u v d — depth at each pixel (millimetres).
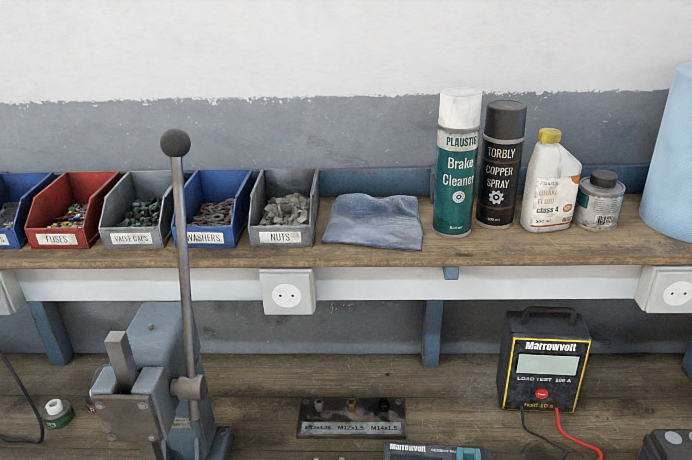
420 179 1063
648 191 952
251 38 960
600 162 1052
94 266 920
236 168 1084
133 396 744
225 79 997
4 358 990
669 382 1195
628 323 1242
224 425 1082
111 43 972
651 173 942
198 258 907
